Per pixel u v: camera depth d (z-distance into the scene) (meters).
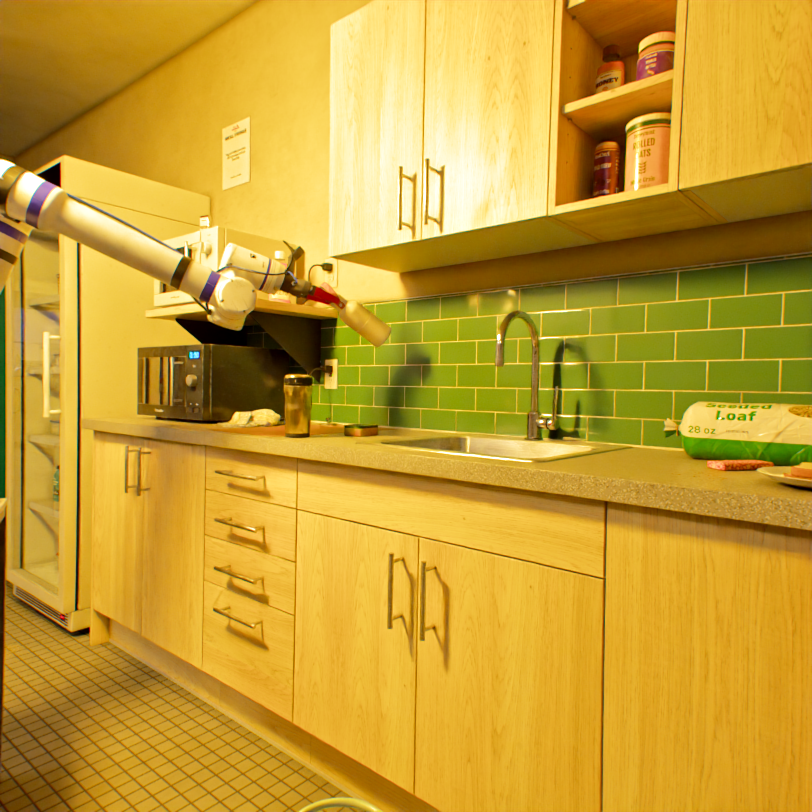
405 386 2.134
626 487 1.011
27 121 3.972
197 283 1.580
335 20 2.359
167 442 2.077
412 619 1.371
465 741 1.279
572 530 1.117
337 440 1.638
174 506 2.050
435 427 2.048
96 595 2.442
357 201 1.825
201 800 1.577
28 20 2.880
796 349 1.381
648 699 1.034
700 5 1.208
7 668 2.287
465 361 1.965
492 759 1.237
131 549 2.250
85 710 1.998
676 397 1.545
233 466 1.824
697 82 1.210
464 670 1.279
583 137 1.501
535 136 1.438
